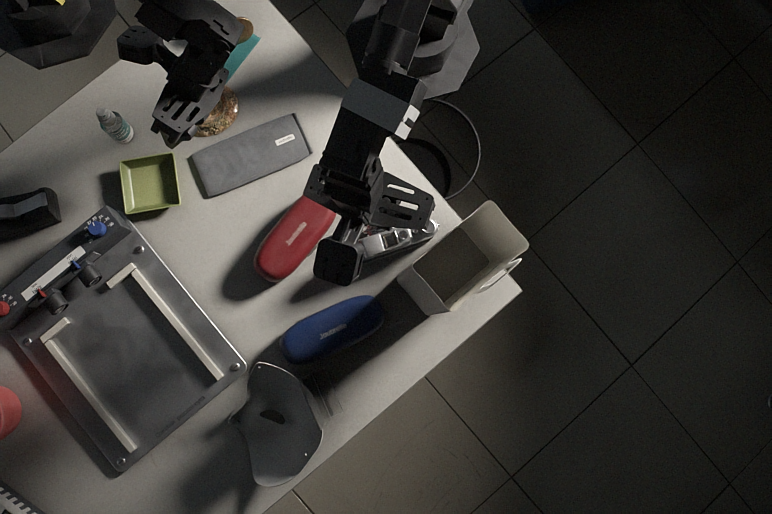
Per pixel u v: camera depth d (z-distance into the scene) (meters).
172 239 0.976
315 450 0.890
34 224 0.927
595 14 1.905
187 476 0.933
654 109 1.880
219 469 0.938
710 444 1.765
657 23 1.919
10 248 0.953
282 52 1.028
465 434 1.713
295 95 1.021
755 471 1.765
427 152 1.800
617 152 1.852
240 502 0.934
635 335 1.787
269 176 1.001
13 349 0.934
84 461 0.923
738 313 1.821
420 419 1.709
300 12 1.828
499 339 1.754
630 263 1.812
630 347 1.781
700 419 1.772
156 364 0.941
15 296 0.882
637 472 1.738
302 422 0.915
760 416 1.787
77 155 0.980
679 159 1.866
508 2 1.885
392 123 0.616
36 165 0.972
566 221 1.813
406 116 0.616
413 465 1.692
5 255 0.951
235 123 1.007
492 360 1.745
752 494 1.756
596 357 1.769
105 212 0.908
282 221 0.953
